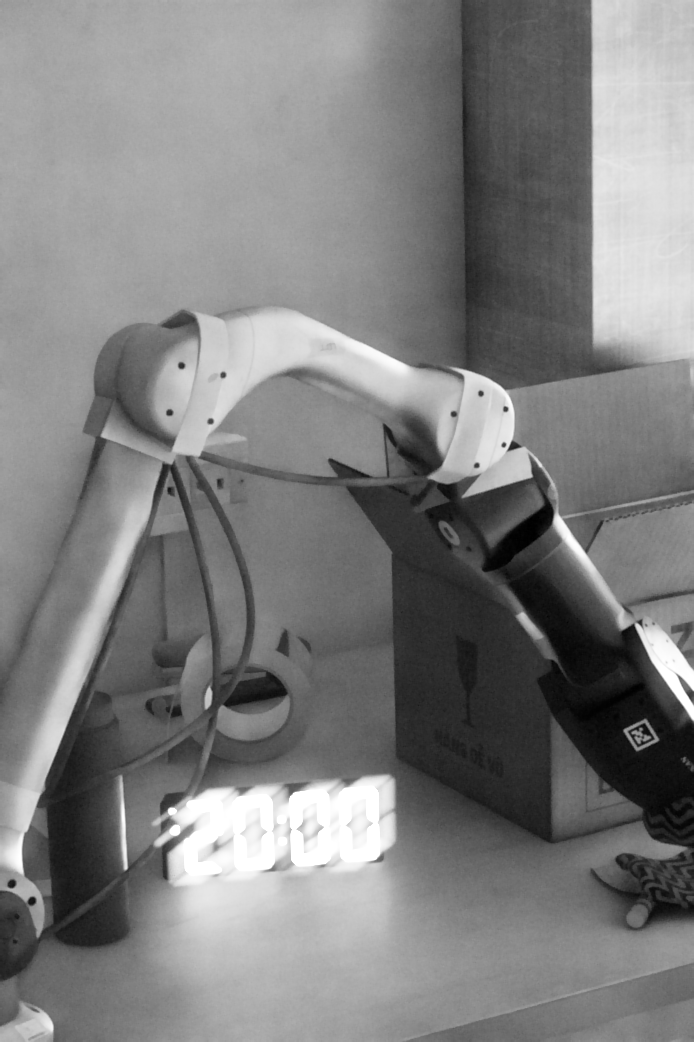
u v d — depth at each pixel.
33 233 2.462
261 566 2.642
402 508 2.258
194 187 2.522
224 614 2.635
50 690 1.902
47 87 2.437
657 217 2.511
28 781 1.907
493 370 2.658
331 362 1.964
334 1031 1.960
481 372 2.677
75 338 2.503
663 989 2.041
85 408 2.522
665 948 2.070
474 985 2.021
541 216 2.549
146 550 2.583
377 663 2.655
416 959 2.063
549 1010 1.997
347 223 2.601
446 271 2.661
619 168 2.481
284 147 2.554
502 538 2.060
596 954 2.063
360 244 2.612
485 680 2.290
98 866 2.079
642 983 2.030
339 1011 1.988
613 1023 2.054
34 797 1.915
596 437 2.463
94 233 2.488
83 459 2.533
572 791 2.249
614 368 2.527
